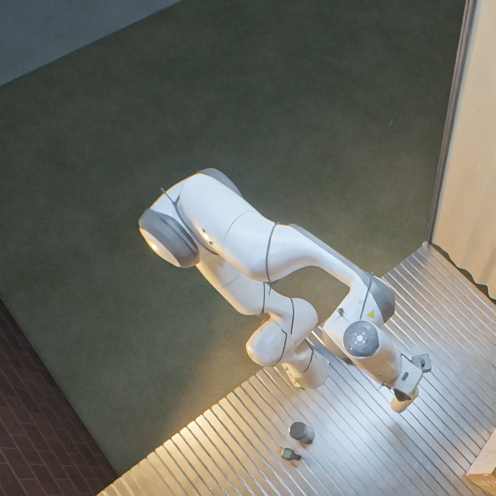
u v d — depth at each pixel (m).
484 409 1.159
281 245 0.491
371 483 1.088
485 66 0.733
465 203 1.057
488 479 0.899
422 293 1.264
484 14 0.665
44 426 1.651
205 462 1.091
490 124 0.818
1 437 1.404
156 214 0.489
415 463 1.108
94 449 1.841
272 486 1.088
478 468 0.986
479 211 1.023
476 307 1.265
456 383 1.180
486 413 1.156
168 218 0.490
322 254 0.514
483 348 1.215
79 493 1.542
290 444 1.125
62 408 1.857
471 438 1.137
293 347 0.849
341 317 0.538
